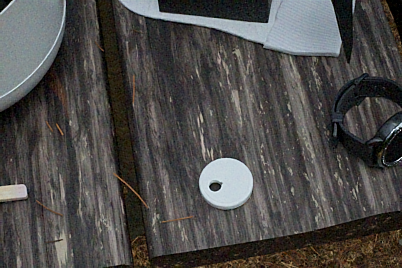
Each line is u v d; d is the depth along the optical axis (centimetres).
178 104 63.9
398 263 134.8
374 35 65.9
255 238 58.1
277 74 64.7
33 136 63.3
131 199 121.9
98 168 61.6
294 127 62.3
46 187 61.1
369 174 60.0
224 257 60.4
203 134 62.5
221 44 66.4
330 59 65.0
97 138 62.9
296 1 67.1
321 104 63.1
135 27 67.7
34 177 61.6
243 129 62.5
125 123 99.1
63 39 67.7
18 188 60.3
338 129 60.0
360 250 136.4
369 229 60.5
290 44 65.1
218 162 60.2
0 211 60.4
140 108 63.9
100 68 66.2
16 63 57.2
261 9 64.9
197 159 61.5
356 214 58.5
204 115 63.3
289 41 65.2
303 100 63.4
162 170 61.2
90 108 64.2
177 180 60.8
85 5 69.3
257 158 61.2
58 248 58.7
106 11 79.6
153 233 58.9
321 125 62.2
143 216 59.9
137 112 63.8
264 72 64.8
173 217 59.4
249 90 64.1
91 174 61.4
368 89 62.2
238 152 61.6
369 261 135.3
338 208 58.8
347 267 135.1
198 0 65.4
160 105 63.9
